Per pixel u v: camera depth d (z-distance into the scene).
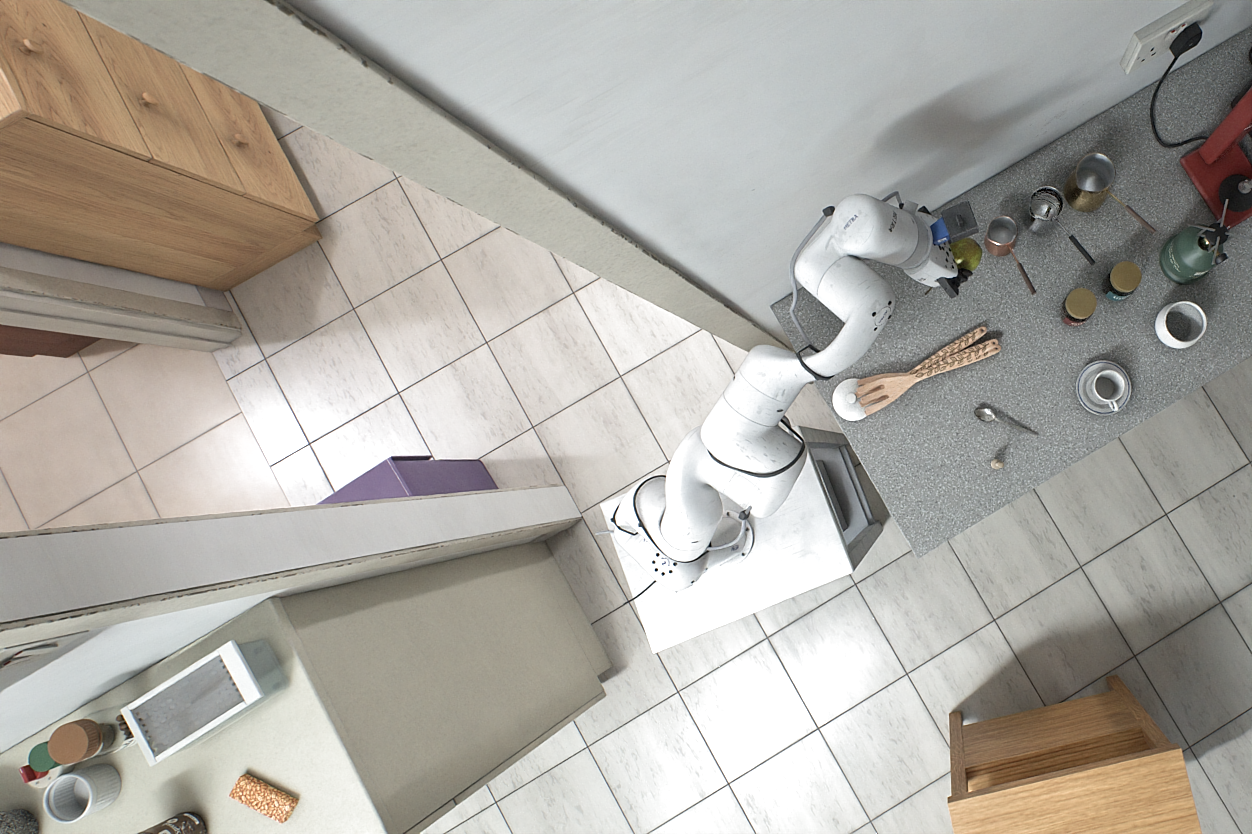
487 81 0.503
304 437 2.172
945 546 2.148
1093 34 0.994
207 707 1.162
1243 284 1.303
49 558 0.897
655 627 1.387
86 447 2.168
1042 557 2.146
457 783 1.413
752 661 2.117
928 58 0.807
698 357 2.196
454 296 2.211
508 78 0.511
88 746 1.123
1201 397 2.189
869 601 2.133
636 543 1.092
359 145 0.480
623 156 0.666
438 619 1.597
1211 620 2.131
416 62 0.459
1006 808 1.556
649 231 0.819
